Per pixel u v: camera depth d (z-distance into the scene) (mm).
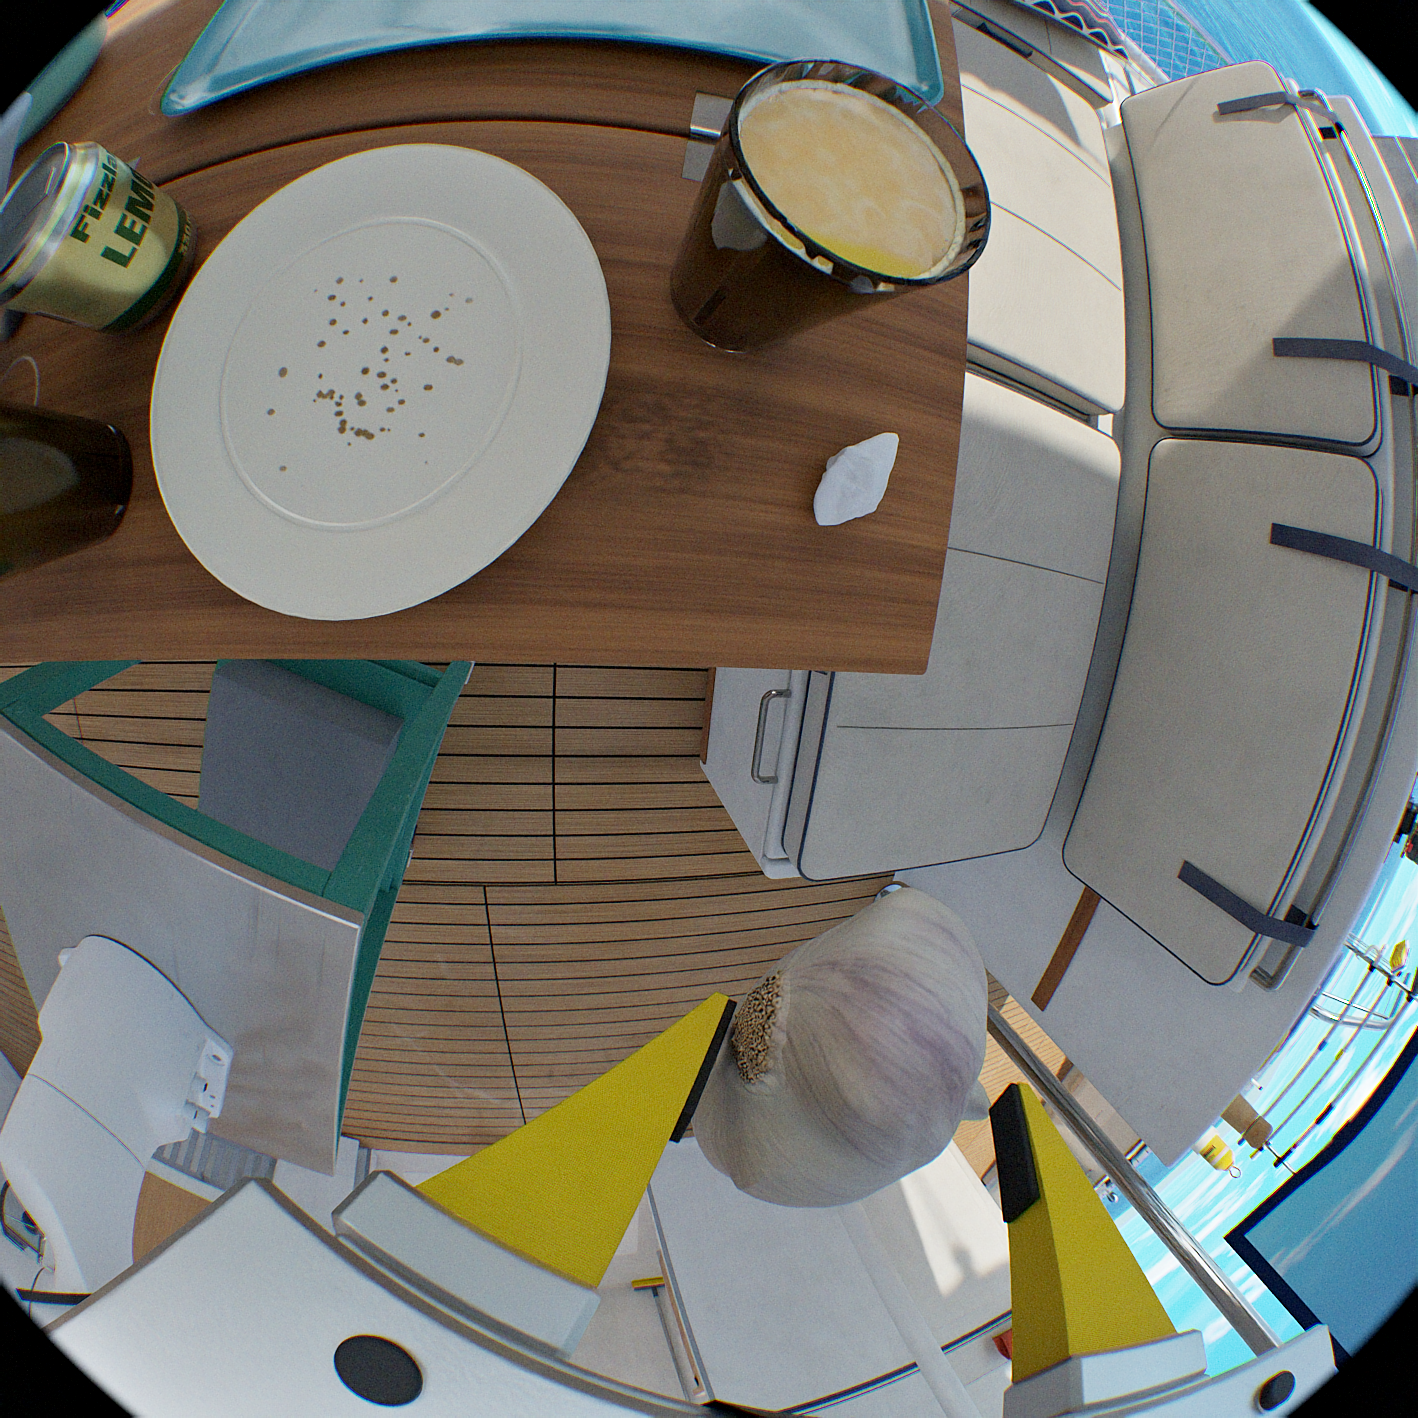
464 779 990
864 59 161
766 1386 700
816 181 104
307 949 280
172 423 141
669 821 1128
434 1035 1158
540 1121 64
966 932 86
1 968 668
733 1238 1200
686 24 138
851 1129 69
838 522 237
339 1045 308
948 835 708
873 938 82
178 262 111
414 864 1013
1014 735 678
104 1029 180
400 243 155
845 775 631
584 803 1068
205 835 263
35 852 195
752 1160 77
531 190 153
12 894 188
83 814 208
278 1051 297
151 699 756
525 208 158
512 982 1160
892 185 107
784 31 148
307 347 159
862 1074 67
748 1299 991
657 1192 1346
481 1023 1179
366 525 190
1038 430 560
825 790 633
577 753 1033
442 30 110
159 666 747
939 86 161
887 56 161
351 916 289
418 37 108
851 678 595
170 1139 200
